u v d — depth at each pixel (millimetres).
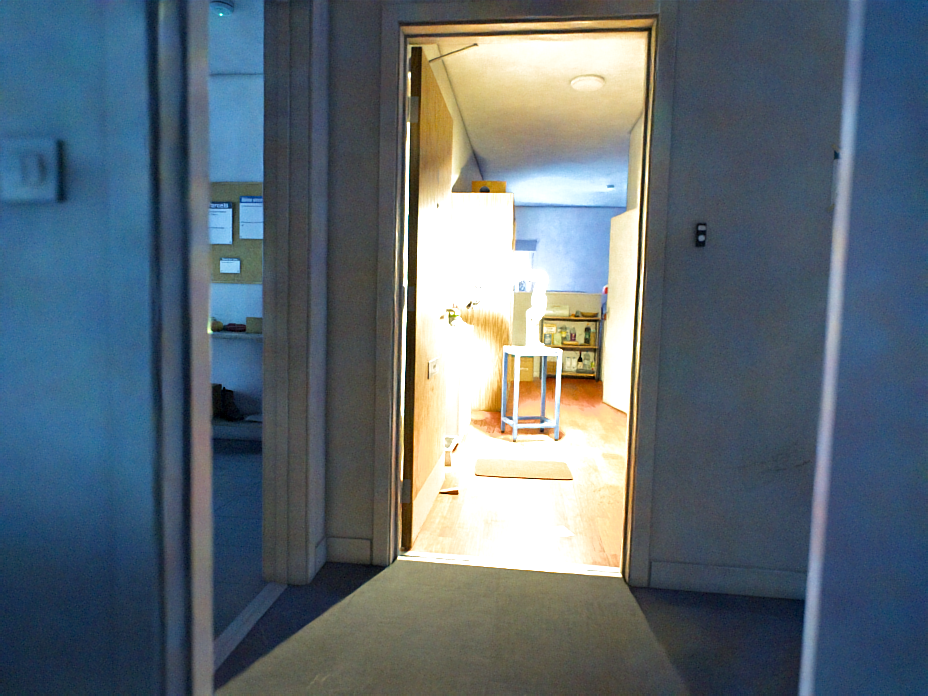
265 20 1971
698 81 2010
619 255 5938
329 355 2238
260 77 4024
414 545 2461
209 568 931
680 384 2089
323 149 2131
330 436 2261
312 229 2010
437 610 1944
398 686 1553
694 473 2105
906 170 578
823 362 2026
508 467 3657
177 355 825
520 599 2031
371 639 1766
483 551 2419
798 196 1997
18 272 809
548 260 11780
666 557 2138
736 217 2026
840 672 655
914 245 566
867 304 628
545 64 4864
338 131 2172
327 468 2271
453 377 3996
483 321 5570
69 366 810
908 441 567
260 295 4136
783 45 1969
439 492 3150
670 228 2055
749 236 2025
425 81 2358
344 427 2251
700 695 1549
